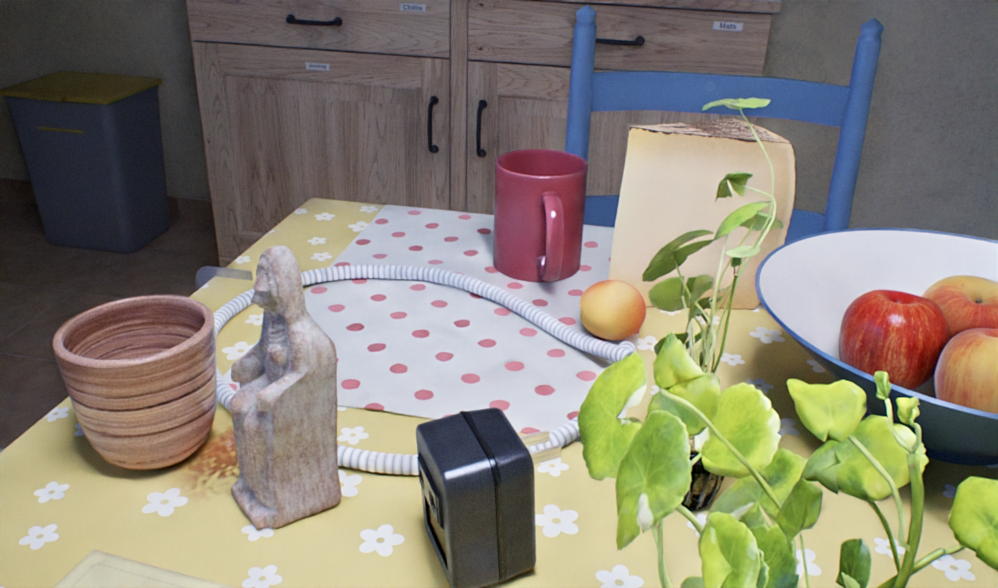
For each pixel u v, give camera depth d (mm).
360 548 470
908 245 668
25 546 465
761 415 306
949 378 533
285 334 442
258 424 450
